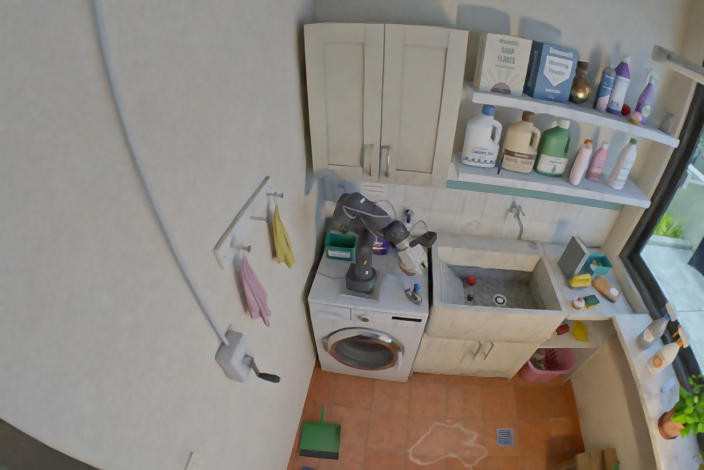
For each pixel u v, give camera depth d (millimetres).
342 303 1449
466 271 1805
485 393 1818
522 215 1643
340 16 1185
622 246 1465
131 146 389
